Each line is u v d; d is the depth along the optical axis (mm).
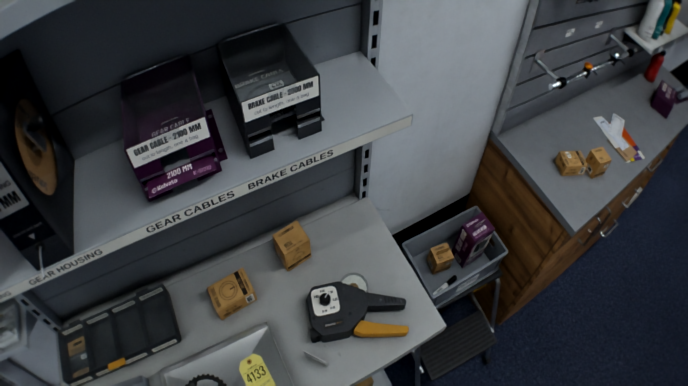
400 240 1583
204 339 853
